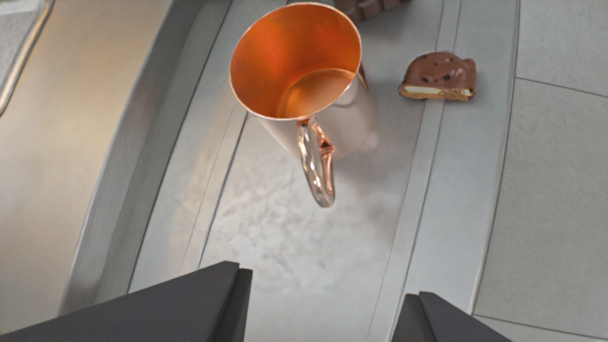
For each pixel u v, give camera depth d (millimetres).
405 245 296
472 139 307
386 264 299
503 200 1088
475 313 1026
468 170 302
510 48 318
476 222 290
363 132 309
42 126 357
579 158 1057
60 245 312
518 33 1207
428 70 309
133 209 379
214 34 441
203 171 359
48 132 352
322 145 295
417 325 54
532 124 1120
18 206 339
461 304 277
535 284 1003
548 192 1058
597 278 957
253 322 311
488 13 332
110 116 334
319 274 309
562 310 963
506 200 1085
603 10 1147
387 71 341
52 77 374
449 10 339
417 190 305
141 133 356
